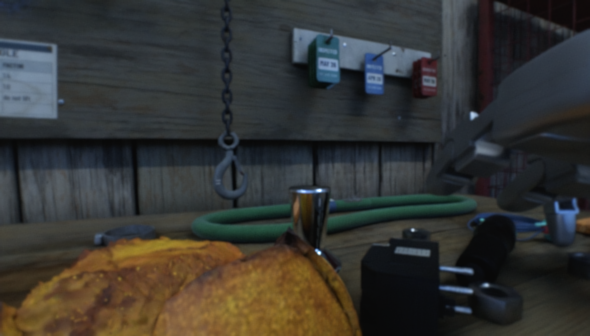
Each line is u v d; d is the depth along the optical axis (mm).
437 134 768
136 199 595
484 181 836
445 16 799
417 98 733
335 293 102
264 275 86
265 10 565
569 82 90
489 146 149
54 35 433
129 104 484
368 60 631
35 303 78
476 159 149
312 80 565
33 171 461
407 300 154
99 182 502
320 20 613
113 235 369
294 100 602
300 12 594
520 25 885
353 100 658
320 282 96
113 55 468
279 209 484
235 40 546
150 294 84
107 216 510
